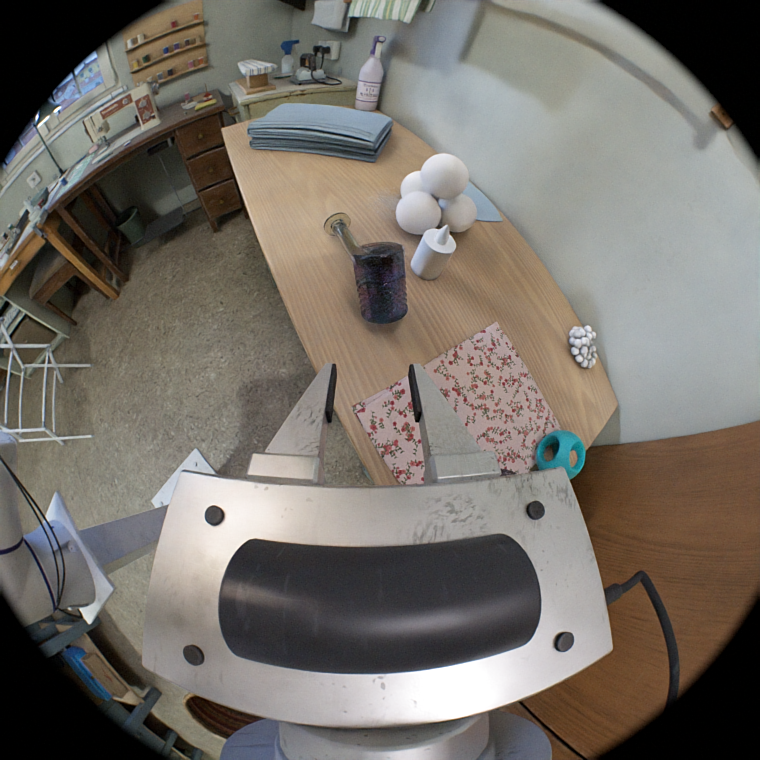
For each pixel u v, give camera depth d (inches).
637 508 8.54
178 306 40.36
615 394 14.65
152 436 33.74
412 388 4.89
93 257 36.35
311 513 2.40
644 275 9.38
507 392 12.34
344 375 11.08
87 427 29.71
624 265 10.41
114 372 34.15
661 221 6.64
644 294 9.91
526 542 2.15
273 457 3.38
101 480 28.21
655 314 9.65
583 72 3.98
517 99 9.03
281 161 14.27
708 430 7.19
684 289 7.10
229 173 34.08
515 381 12.59
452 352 12.24
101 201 25.61
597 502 11.72
